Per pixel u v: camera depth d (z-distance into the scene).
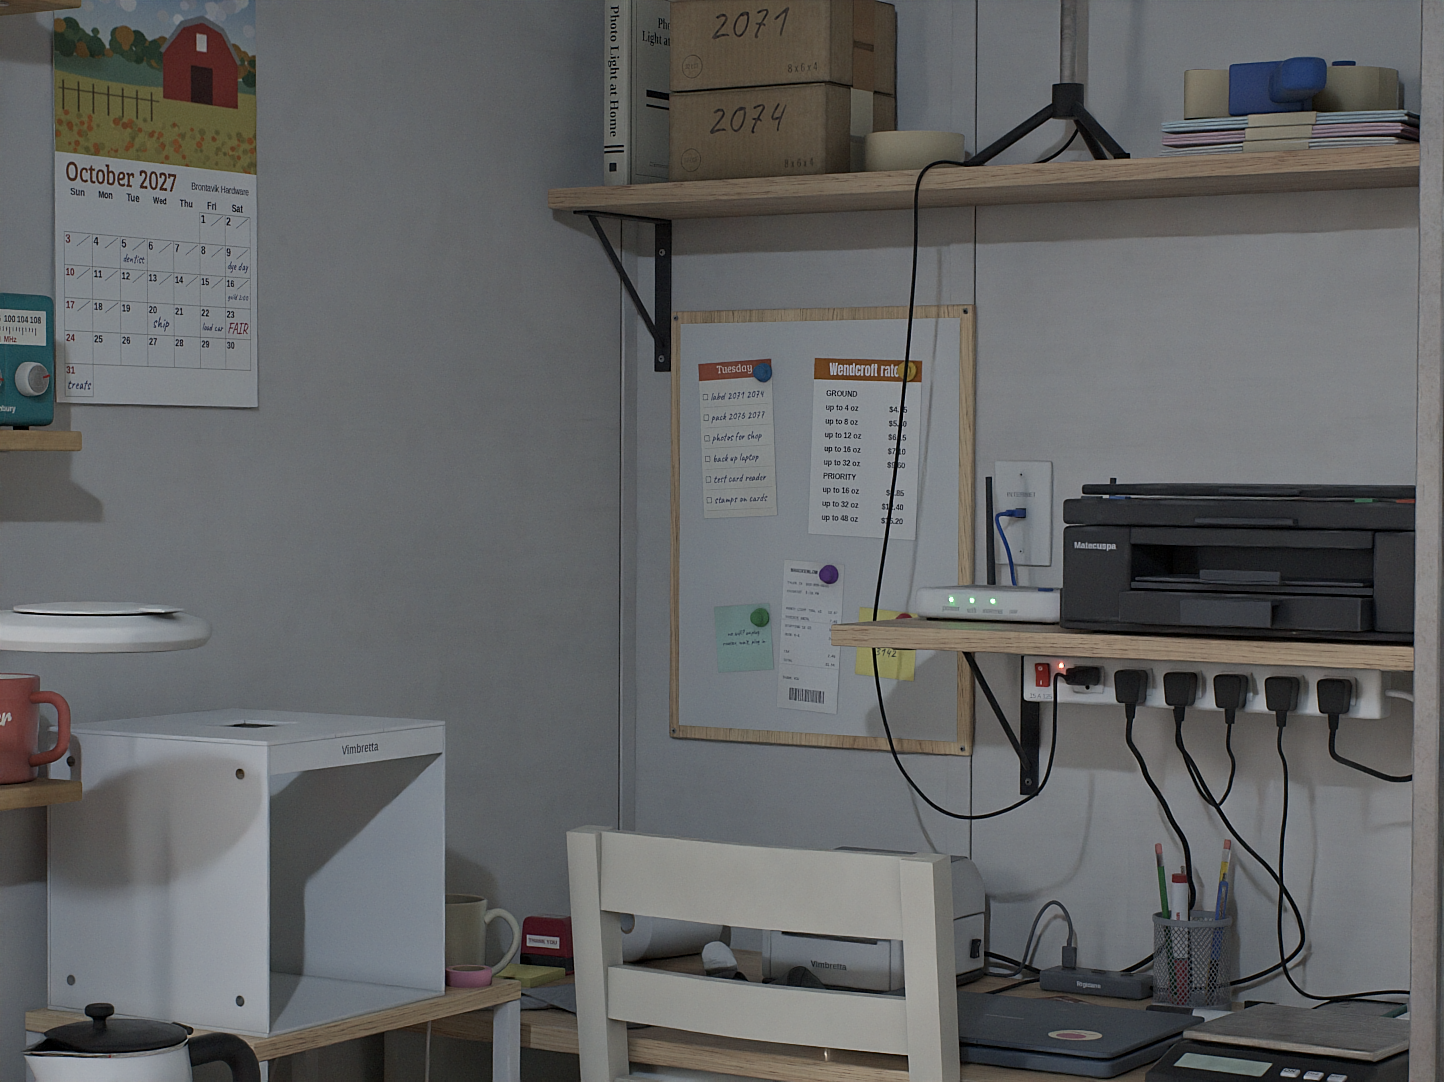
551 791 3.571
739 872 2.904
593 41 3.611
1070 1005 3.099
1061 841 3.404
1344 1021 2.885
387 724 2.892
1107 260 3.359
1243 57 3.269
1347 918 3.228
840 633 3.166
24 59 2.854
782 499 3.572
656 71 3.528
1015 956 3.438
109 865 2.814
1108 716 3.370
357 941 2.992
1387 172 3.012
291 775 3.030
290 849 3.033
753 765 3.618
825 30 3.337
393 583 3.321
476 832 3.453
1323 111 3.096
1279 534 2.906
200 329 3.050
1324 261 3.226
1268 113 3.075
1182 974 3.189
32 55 2.862
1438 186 1.715
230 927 2.741
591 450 3.624
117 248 2.952
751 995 2.915
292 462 3.180
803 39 3.350
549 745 3.566
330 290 3.224
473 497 3.436
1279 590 2.912
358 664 3.275
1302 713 3.000
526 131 3.505
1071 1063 2.870
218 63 3.067
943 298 3.469
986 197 3.324
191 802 2.762
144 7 2.979
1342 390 3.218
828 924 2.861
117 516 2.968
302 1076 3.156
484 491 3.453
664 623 3.681
